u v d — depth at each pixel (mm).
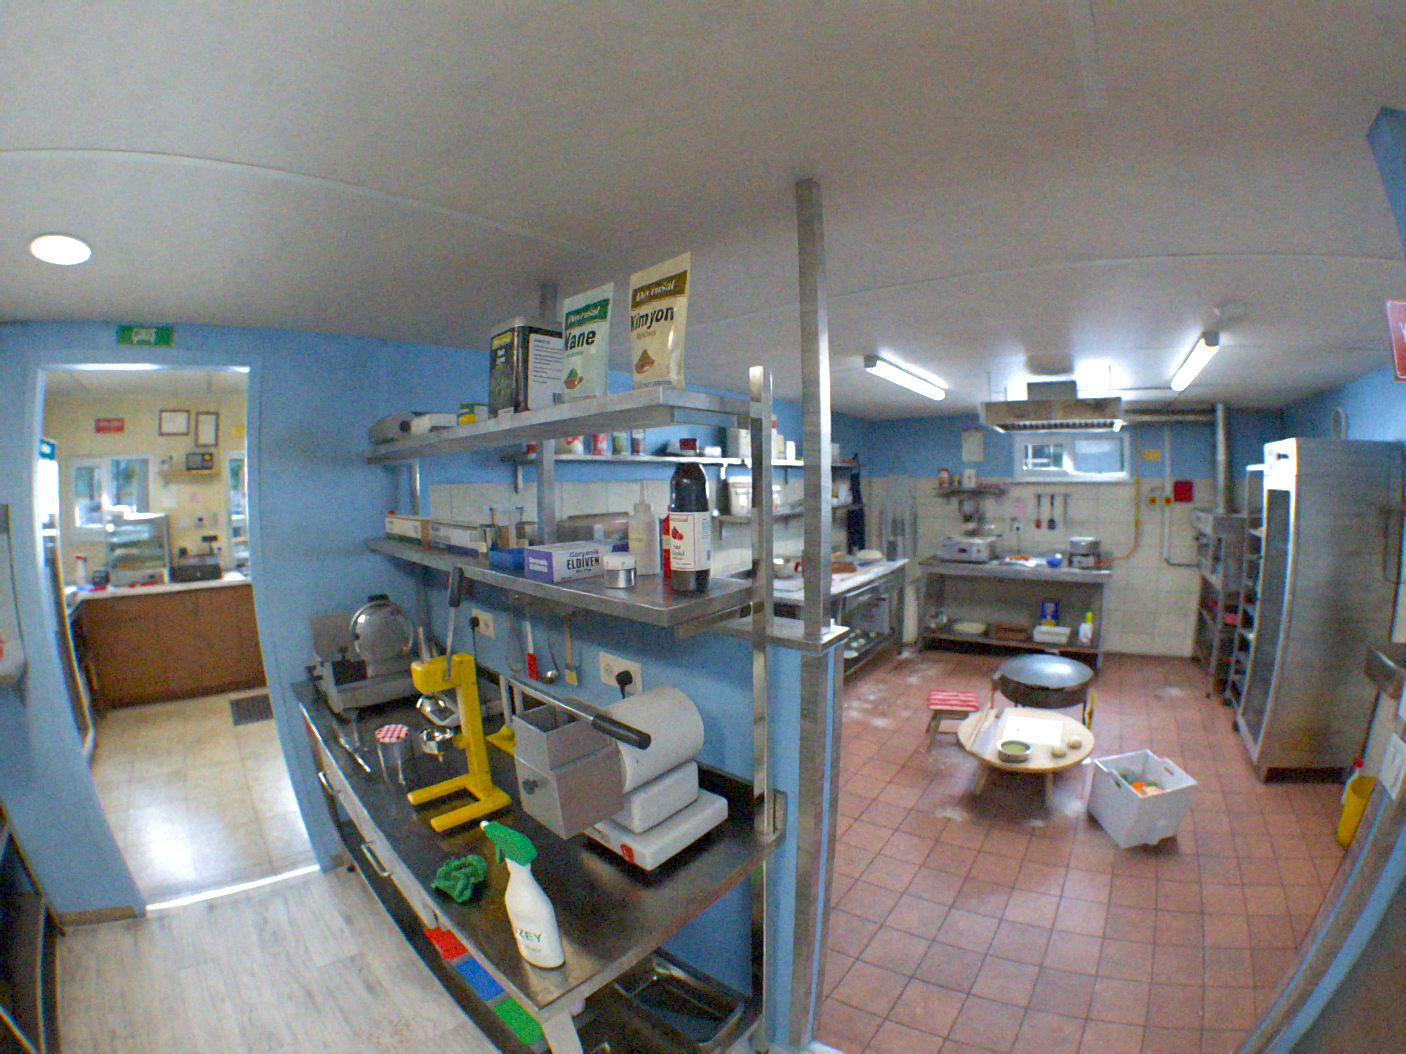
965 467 5091
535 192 984
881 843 2115
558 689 1503
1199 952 1045
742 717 1105
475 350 2256
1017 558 4431
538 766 789
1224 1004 781
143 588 2440
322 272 1170
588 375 1083
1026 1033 988
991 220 1113
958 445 5122
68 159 307
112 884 746
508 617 1649
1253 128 532
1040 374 2913
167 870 1120
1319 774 1697
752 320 2038
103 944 543
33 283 529
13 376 640
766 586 995
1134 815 1721
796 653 1021
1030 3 451
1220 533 2971
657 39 578
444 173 849
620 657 1324
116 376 2129
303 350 1627
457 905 722
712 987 1051
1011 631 4359
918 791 2524
